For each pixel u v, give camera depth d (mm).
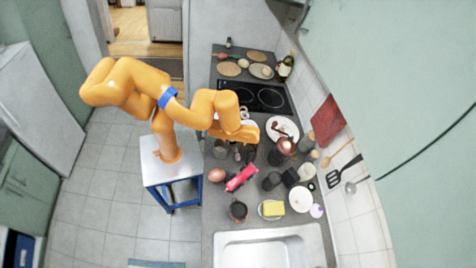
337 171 679
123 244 1181
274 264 716
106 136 1760
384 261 387
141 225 1316
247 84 1222
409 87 187
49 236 991
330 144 798
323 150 850
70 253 984
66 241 1032
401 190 189
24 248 670
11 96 662
